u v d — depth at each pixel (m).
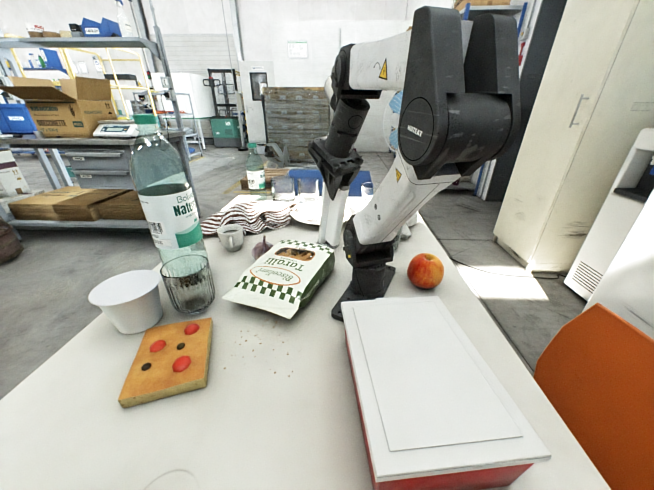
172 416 0.317
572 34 1.564
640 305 1.092
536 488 0.258
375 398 0.262
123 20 1.971
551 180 1.695
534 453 0.221
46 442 0.292
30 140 1.849
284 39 5.877
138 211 2.225
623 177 1.437
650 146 1.301
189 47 8.525
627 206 1.399
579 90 1.509
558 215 1.721
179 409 0.324
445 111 0.216
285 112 4.962
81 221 2.228
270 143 4.746
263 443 0.292
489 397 0.261
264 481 0.262
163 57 2.179
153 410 0.323
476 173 3.620
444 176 0.282
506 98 0.239
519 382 0.358
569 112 1.573
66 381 0.357
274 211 0.847
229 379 0.360
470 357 0.305
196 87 6.692
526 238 1.910
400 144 0.270
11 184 2.487
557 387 0.456
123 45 2.108
